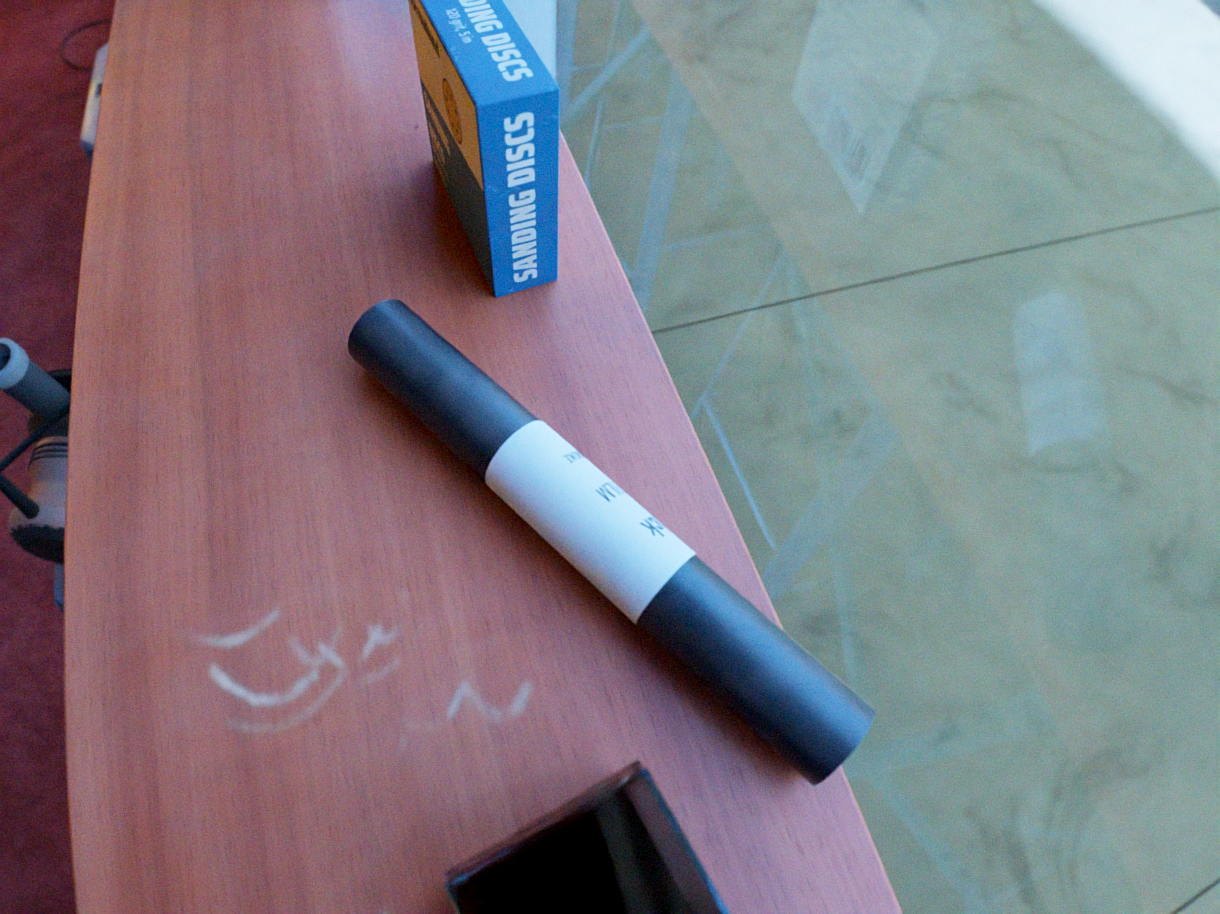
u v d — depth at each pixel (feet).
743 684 0.982
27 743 4.102
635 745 1.051
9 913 3.605
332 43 1.890
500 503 1.236
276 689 1.070
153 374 1.343
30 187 6.514
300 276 1.473
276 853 0.957
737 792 1.022
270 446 1.275
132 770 0.998
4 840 3.808
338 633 1.117
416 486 1.247
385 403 1.328
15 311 5.757
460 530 1.209
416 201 1.592
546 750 1.043
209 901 0.920
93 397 1.313
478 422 1.160
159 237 1.519
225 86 1.789
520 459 1.127
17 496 1.800
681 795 1.019
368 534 1.200
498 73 1.121
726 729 1.066
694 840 0.989
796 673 0.976
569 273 1.502
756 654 0.987
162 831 0.960
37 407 1.903
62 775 4.029
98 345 1.372
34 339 5.617
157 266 1.477
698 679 1.033
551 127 1.165
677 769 1.036
